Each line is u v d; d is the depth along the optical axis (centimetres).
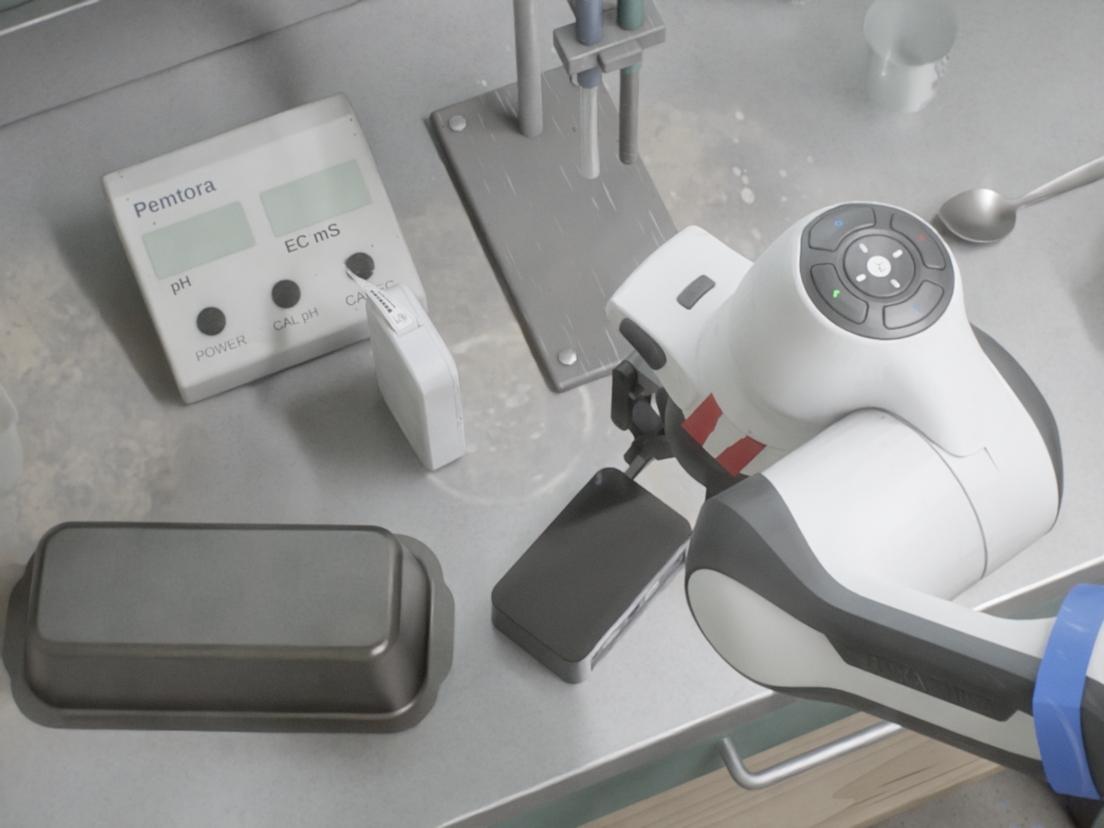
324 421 172.0
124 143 181.8
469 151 179.6
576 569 163.2
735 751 176.6
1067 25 184.7
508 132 180.2
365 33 185.4
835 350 115.5
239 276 171.0
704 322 128.9
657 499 165.2
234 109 182.8
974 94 182.3
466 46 184.8
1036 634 105.6
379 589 159.1
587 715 162.7
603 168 178.8
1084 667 103.2
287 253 171.6
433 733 162.4
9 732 162.9
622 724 162.4
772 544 113.9
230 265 171.0
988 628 107.1
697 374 127.6
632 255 175.7
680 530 164.2
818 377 117.8
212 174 171.5
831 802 226.4
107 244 178.2
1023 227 177.5
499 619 163.4
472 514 168.9
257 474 170.4
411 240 177.9
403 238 172.8
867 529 115.0
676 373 128.7
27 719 163.3
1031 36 184.3
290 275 171.4
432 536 168.3
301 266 171.6
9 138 182.1
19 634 165.6
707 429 128.5
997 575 166.4
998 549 118.5
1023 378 120.7
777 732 180.4
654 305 129.4
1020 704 104.8
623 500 165.2
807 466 117.2
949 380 116.2
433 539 168.2
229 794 160.9
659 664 164.1
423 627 164.3
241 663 158.2
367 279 171.9
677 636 164.9
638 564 163.3
